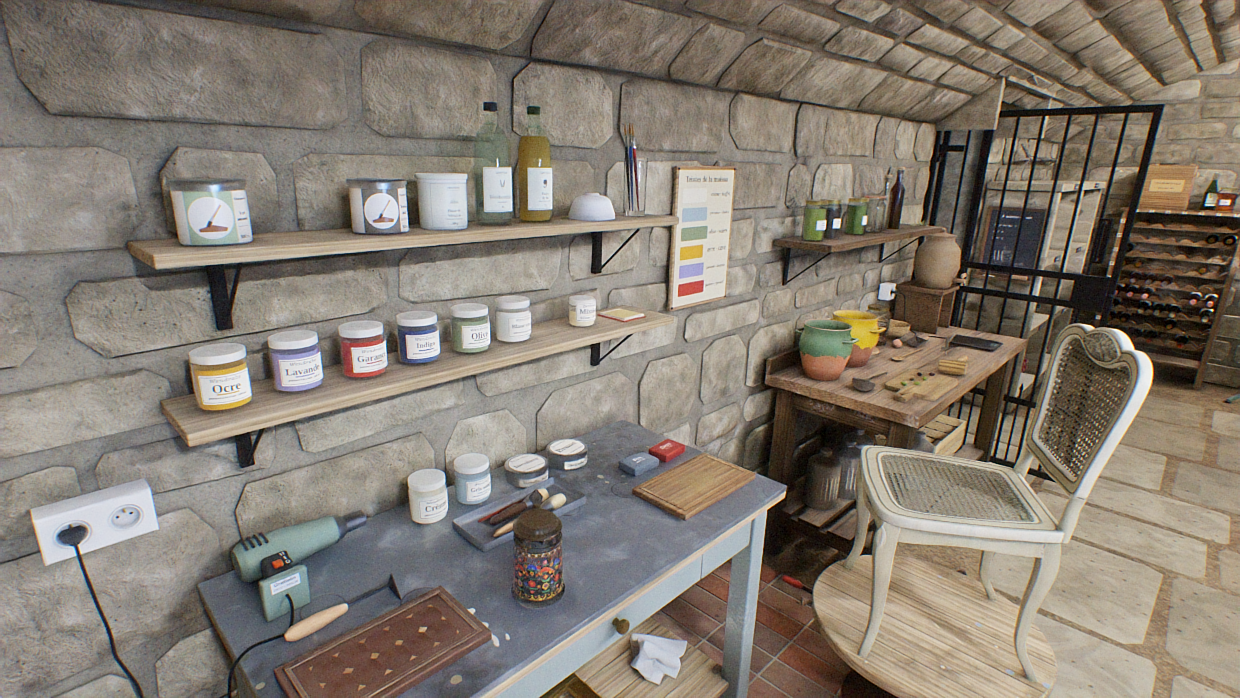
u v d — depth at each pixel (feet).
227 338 3.855
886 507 5.393
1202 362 16.282
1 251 3.022
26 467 3.309
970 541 5.204
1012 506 5.482
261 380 3.947
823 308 9.622
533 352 4.689
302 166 3.918
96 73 3.125
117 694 3.807
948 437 10.326
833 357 8.079
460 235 4.027
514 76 4.886
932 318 10.700
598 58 5.221
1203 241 15.954
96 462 3.521
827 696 6.724
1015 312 14.153
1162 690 6.893
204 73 3.437
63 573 3.483
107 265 3.363
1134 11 9.367
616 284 6.235
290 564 3.861
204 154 3.515
